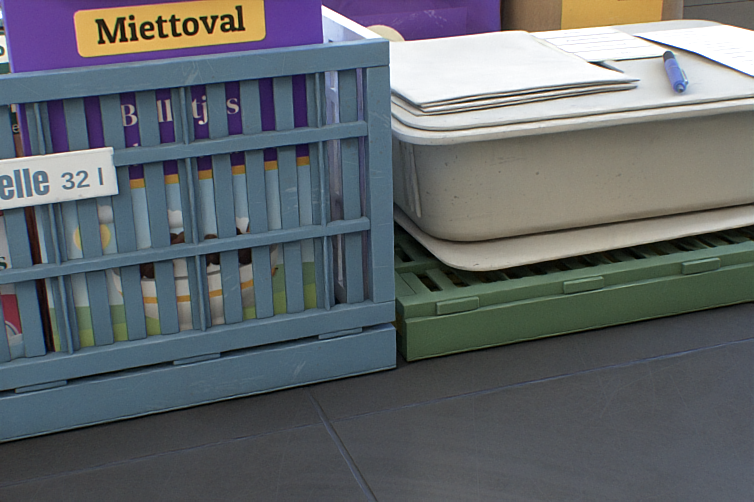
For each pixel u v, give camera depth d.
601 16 1.175
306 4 0.701
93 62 0.668
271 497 0.655
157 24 0.673
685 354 0.806
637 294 0.845
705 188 0.898
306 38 0.708
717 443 0.695
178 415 0.746
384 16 1.087
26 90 0.645
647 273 0.848
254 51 0.687
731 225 0.889
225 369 0.750
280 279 0.760
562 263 0.878
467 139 0.793
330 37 0.791
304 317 0.756
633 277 0.845
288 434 0.719
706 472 0.666
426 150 0.832
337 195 0.836
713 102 0.851
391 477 0.670
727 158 0.891
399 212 0.936
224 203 0.716
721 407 0.736
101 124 0.681
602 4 1.172
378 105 0.721
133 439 0.719
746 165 0.900
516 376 0.783
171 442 0.714
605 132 0.847
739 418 0.722
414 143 0.795
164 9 0.672
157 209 0.703
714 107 0.843
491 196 0.843
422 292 0.829
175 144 0.689
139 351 0.725
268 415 0.742
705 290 0.863
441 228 0.858
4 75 0.644
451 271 0.932
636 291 0.843
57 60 0.660
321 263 0.754
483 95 0.840
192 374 0.743
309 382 0.775
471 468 0.677
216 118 0.695
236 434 0.721
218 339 0.740
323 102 0.715
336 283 0.873
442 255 0.845
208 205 0.723
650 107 0.836
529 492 0.652
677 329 0.844
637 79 0.881
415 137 0.793
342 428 0.724
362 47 0.703
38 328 0.704
